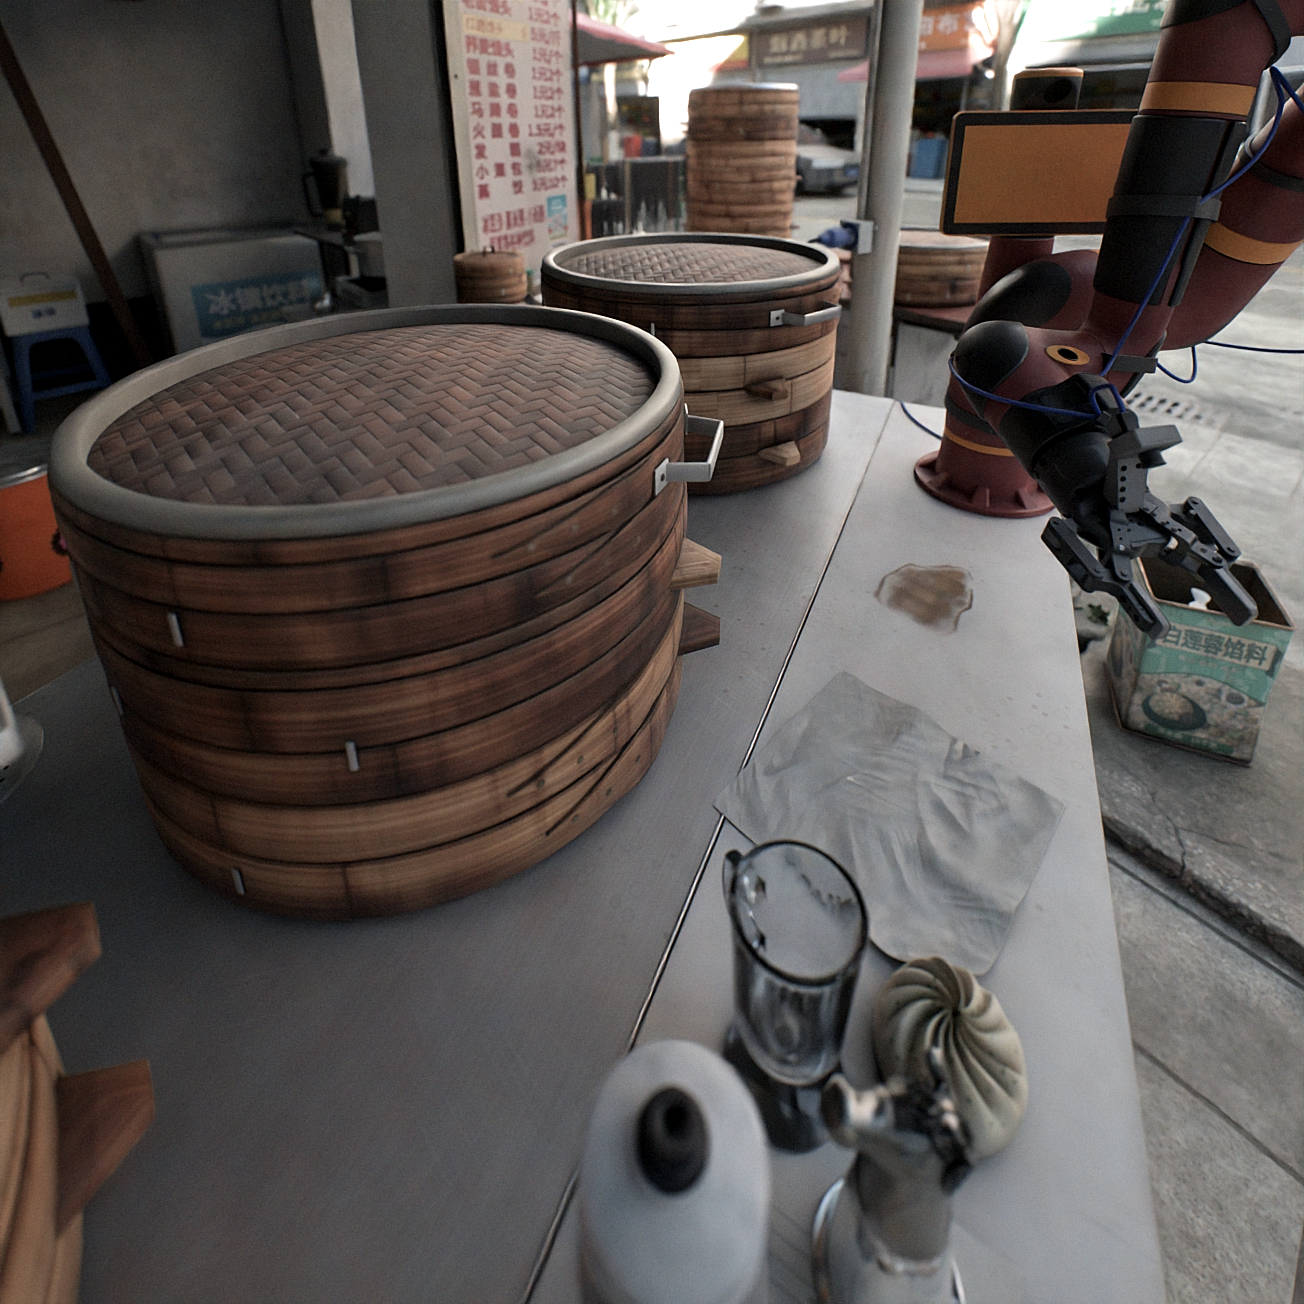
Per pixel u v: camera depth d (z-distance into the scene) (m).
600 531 0.481
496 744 0.473
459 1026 0.439
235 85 3.855
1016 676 0.714
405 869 0.480
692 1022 0.441
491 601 0.442
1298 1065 1.007
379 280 2.626
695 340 0.977
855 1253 0.316
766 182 3.087
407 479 0.463
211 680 0.427
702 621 0.690
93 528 0.420
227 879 0.492
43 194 3.426
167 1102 0.406
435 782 0.464
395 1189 0.371
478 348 0.692
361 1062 0.422
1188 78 0.647
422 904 0.493
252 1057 0.425
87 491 0.426
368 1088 0.411
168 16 3.594
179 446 0.511
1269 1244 0.847
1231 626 1.361
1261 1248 0.844
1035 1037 0.432
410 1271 0.345
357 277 2.820
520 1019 0.442
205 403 0.583
